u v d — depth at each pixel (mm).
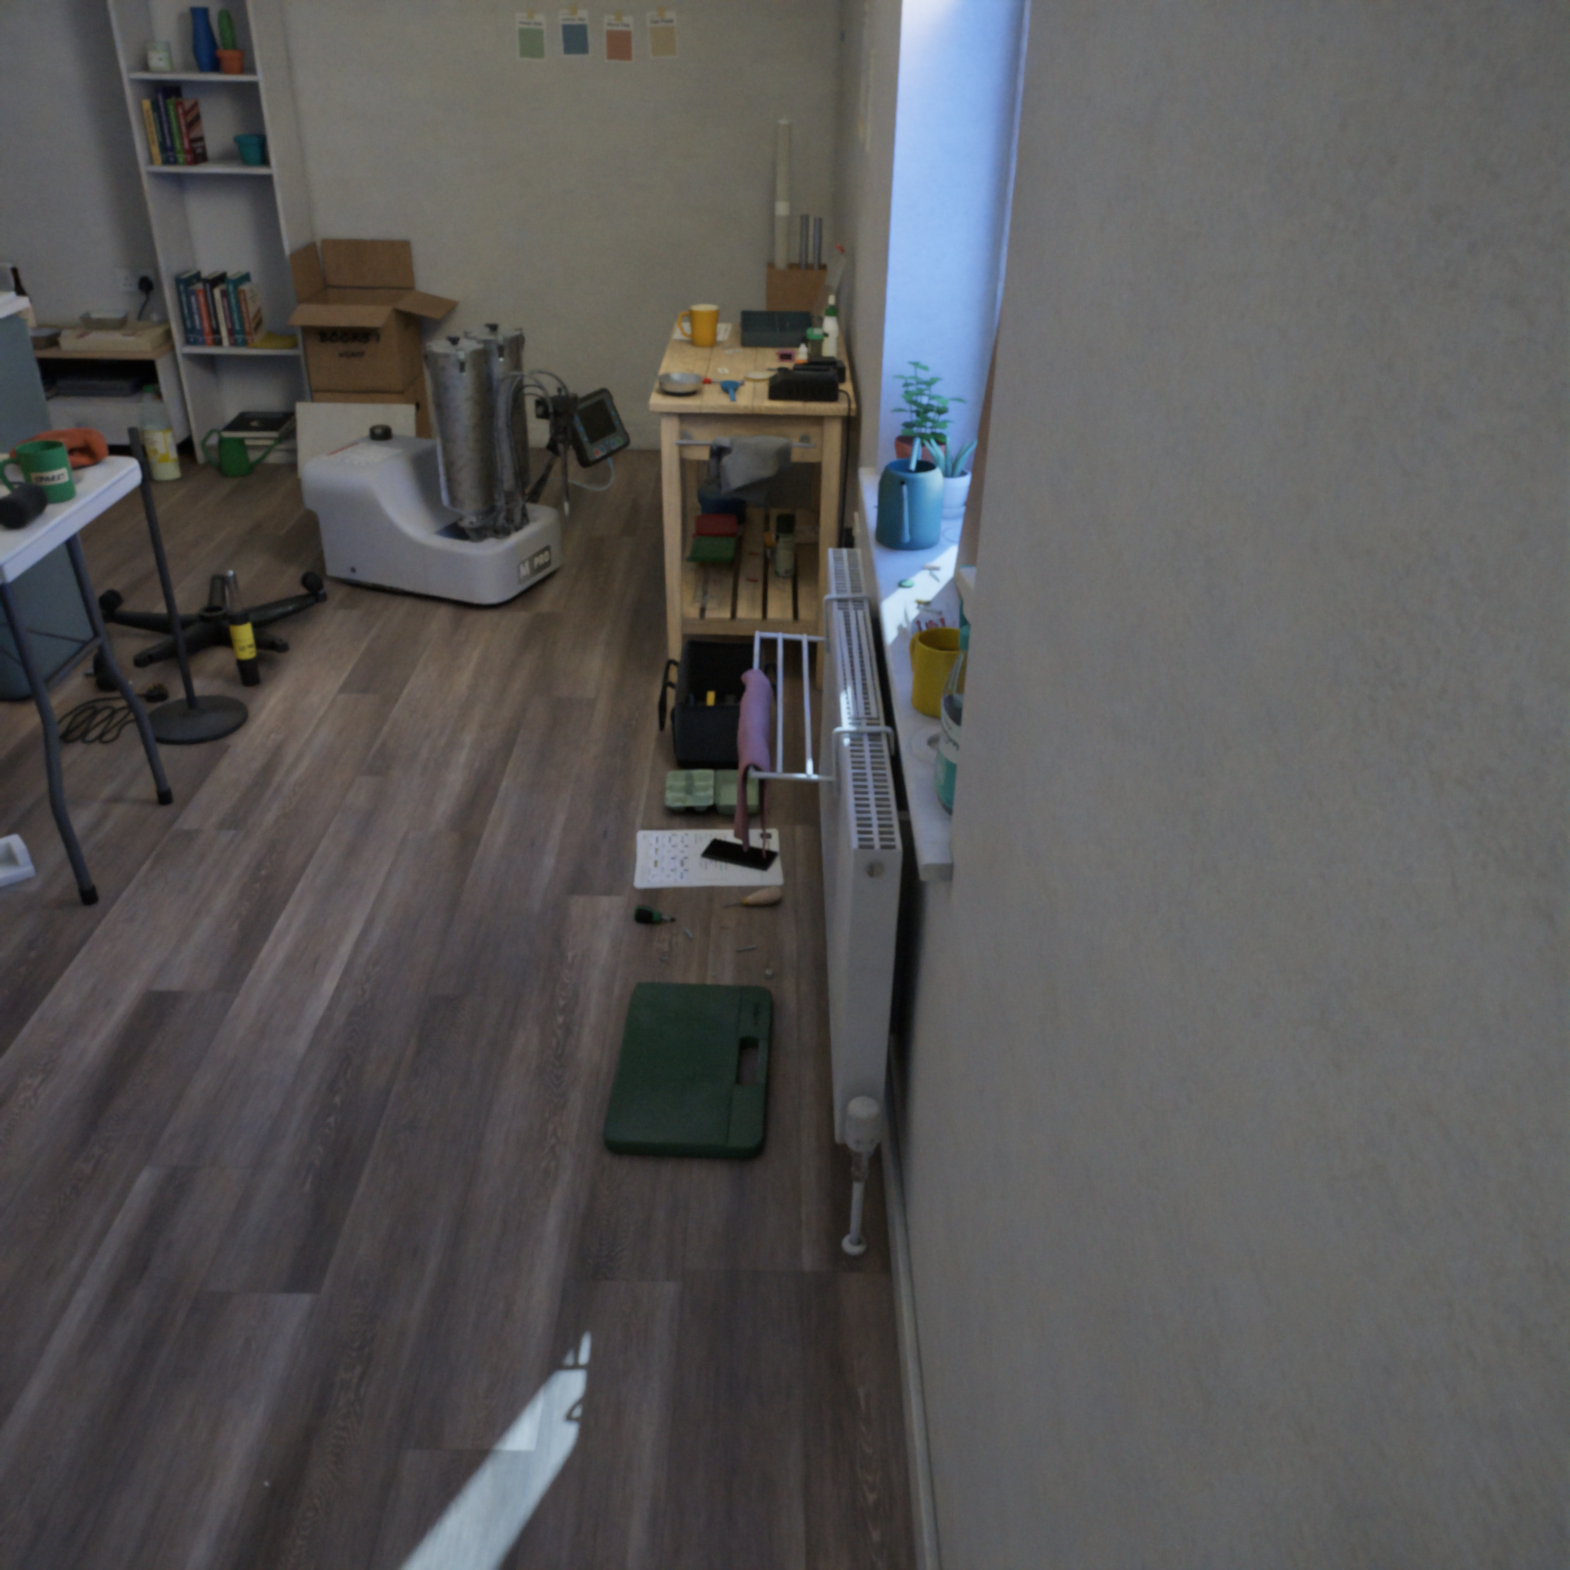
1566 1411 341
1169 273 704
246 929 2608
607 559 4342
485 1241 1970
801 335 3427
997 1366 1154
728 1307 1879
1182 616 671
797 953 2576
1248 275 586
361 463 3966
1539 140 363
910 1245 1841
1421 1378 416
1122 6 811
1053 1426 932
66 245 5020
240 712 3345
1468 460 397
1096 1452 812
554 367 5237
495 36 4681
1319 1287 493
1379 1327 445
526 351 5207
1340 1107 478
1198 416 652
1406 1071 429
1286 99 545
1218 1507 596
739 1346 1825
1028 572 1078
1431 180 423
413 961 2532
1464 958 395
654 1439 1706
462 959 2540
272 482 4946
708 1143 2111
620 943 2593
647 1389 1766
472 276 5072
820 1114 2207
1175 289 693
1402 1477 427
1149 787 724
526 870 2801
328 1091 2231
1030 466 1077
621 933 2620
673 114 4800
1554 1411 346
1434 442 418
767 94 4768
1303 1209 509
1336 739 486
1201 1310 624
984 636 1295
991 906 1227
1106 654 822
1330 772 491
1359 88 477
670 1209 2028
